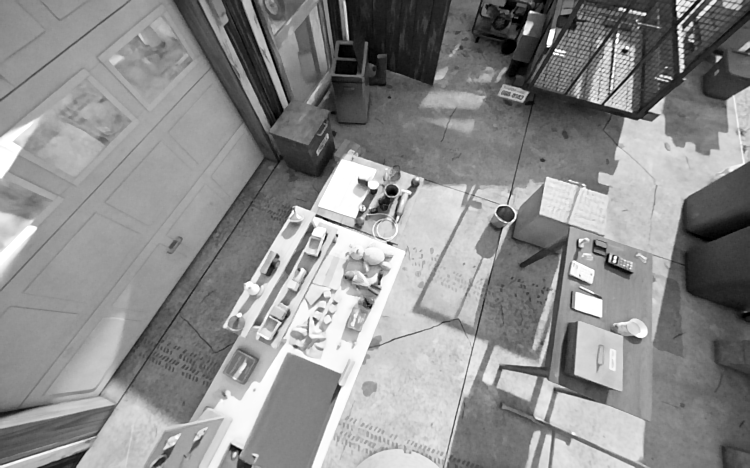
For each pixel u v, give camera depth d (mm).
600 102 2771
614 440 2038
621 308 1669
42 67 1267
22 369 1595
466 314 2389
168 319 2363
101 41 1421
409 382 2182
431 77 3356
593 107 2847
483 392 2157
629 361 1554
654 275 2533
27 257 1445
